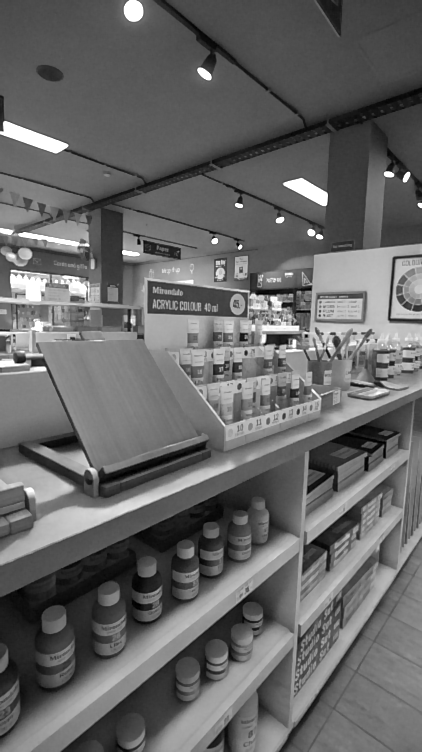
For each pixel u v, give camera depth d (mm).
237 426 711
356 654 1320
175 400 696
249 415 759
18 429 689
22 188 5562
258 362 1011
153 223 7410
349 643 1241
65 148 4216
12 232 8096
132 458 537
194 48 2614
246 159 4156
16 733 456
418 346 2106
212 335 981
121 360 677
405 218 6603
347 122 3354
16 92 3176
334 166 3717
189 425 677
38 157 4469
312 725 1080
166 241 8990
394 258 2329
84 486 513
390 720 1098
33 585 628
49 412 728
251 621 910
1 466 597
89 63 2794
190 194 5659
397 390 1397
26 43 2599
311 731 1064
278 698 980
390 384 1467
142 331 6942
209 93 3132
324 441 861
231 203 6039
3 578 362
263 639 908
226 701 751
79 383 589
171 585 692
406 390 1410
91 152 4304
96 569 713
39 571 389
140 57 2718
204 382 862
